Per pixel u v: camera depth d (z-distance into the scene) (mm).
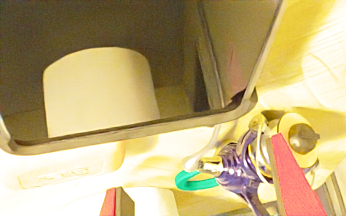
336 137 563
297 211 144
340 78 423
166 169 532
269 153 163
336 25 343
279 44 351
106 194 180
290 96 434
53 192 522
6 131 292
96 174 416
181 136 461
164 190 584
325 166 662
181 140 469
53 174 392
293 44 355
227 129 470
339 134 556
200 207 707
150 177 544
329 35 354
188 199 656
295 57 373
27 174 381
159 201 570
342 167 975
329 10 324
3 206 530
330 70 405
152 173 534
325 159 633
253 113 449
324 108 476
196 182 584
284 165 157
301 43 356
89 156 381
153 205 563
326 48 370
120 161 407
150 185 569
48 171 385
